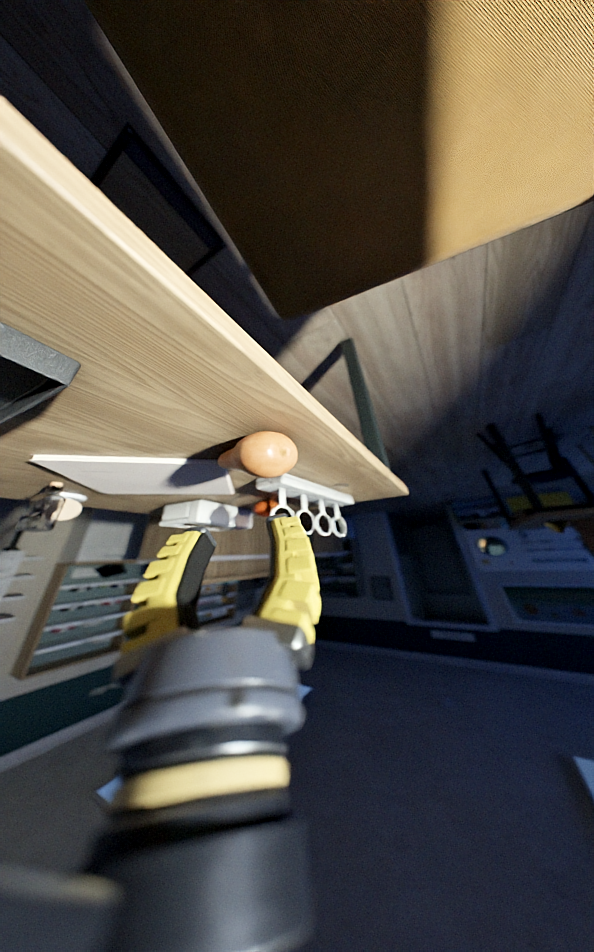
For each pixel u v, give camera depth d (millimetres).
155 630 89
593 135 227
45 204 97
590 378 1150
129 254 114
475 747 1853
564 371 1095
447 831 1308
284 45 181
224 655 69
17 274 119
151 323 146
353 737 2009
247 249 301
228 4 167
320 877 1144
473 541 3669
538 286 732
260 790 54
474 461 2171
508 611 3208
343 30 177
